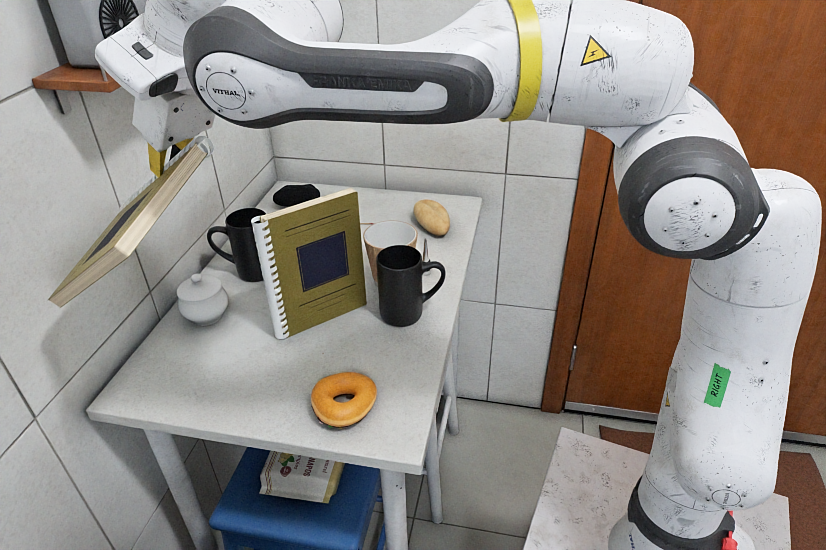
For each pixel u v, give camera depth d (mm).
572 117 514
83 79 767
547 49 477
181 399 947
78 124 869
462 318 1736
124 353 1029
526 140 1380
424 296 1077
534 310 1666
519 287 1630
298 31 503
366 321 1093
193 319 1061
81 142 878
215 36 463
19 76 759
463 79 469
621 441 1773
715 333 599
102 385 981
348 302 1103
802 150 1269
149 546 1166
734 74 1209
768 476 601
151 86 561
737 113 1252
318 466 1131
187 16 543
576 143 1360
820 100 1204
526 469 1710
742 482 600
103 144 924
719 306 582
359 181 1536
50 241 840
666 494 760
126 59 557
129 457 1073
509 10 482
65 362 893
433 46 471
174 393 957
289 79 477
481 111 497
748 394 605
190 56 479
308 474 1116
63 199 856
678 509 757
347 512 1113
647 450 1746
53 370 870
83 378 935
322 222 980
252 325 1090
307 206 950
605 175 1379
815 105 1211
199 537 1201
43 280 835
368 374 984
